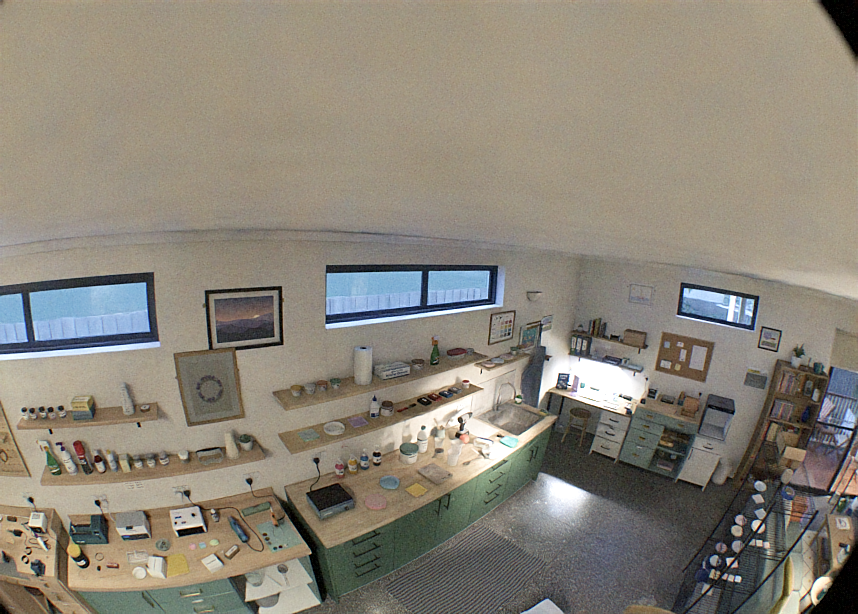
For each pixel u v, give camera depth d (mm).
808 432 1329
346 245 2006
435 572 2040
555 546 2208
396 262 2266
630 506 2514
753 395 2275
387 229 1514
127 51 59
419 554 2102
